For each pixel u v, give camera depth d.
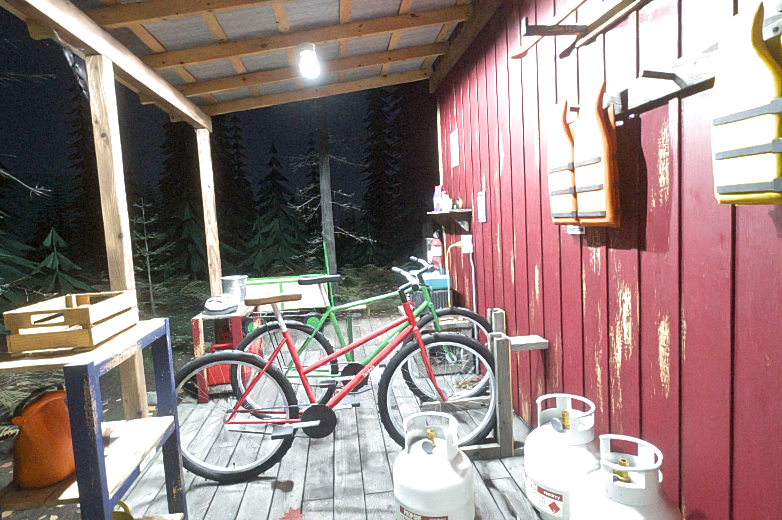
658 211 1.484
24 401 1.358
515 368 2.801
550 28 1.750
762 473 1.169
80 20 2.097
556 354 2.264
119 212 2.361
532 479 1.736
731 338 1.229
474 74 3.213
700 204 1.311
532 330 2.532
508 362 2.306
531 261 2.486
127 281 2.394
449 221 4.208
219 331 4.262
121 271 2.383
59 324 1.381
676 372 1.438
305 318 5.113
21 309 1.428
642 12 1.498
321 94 4.324
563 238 2.119
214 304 3.346
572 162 1.747
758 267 1.142
